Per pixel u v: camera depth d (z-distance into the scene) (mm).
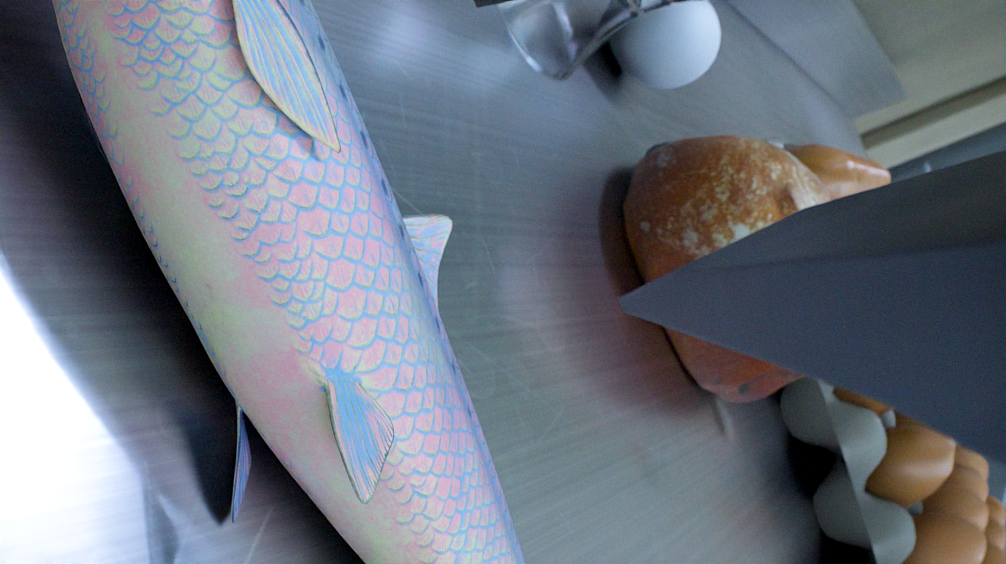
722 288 75
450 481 160
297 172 138
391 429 145
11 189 132
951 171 77
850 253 57
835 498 431
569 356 272
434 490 156
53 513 121
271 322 139
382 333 148
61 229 139
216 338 143
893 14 1010
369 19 241
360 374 144
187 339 154
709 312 79
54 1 133
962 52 1270
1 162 132
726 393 351
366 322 145
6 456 118
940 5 1024
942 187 69
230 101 131
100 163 150
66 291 136
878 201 76
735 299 73
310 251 139
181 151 131
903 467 447
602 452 269
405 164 232
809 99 922
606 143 359
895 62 1219
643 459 291
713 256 81
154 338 148
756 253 73
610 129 369
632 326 319
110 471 132
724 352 335
